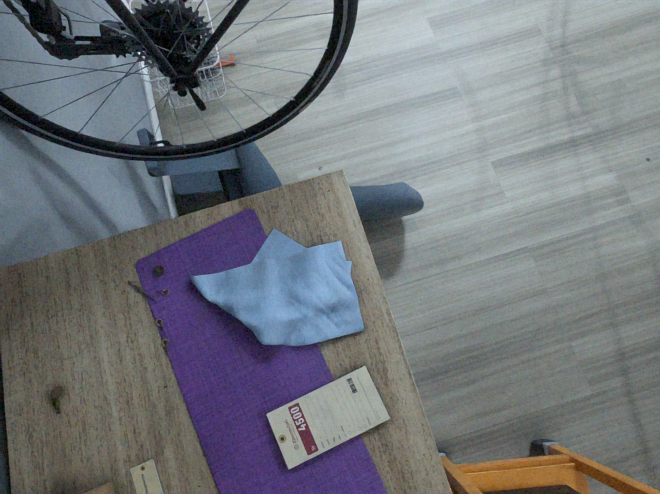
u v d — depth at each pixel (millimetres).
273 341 481
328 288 505
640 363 1318
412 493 452
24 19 568
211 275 518
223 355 497
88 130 985
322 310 498
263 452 467
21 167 689
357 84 1620
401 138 1553
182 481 464
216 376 491
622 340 1338
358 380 477
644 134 1519
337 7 649
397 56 1646
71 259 536
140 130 1099
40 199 715
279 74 1646
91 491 459
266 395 483
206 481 463
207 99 1629
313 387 483
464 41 1652
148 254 534
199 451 471
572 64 1606
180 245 534
